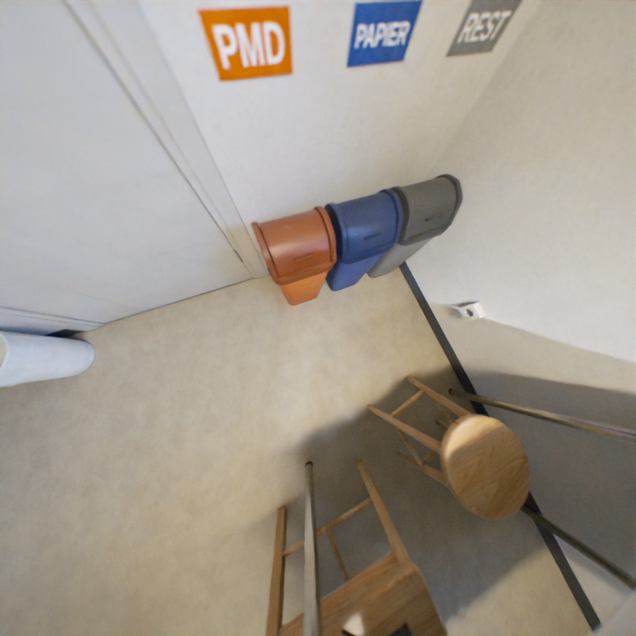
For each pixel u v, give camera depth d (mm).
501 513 476
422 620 407
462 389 999
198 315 947
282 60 328
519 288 605
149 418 824
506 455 512
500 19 388
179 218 533
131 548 720
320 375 941
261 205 597
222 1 259
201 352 908
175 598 701
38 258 490
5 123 284
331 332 997
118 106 309
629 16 318
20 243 442
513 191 534
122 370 856
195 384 873
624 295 424
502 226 587
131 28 247
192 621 692
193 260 714
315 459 853
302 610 730
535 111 446
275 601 482
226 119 374
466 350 894
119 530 729
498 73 479
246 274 953
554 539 819
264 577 741
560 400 613
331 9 299
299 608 730
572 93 393
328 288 1054
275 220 552
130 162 381
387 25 336
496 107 504
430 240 856
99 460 772
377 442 896
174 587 708
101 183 394
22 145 310
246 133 408
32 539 698
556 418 562
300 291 794
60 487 740
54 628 653
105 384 836
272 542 769
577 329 515
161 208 489
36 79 261
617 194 387
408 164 670
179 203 494
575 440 615
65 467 756
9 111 276
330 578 761
